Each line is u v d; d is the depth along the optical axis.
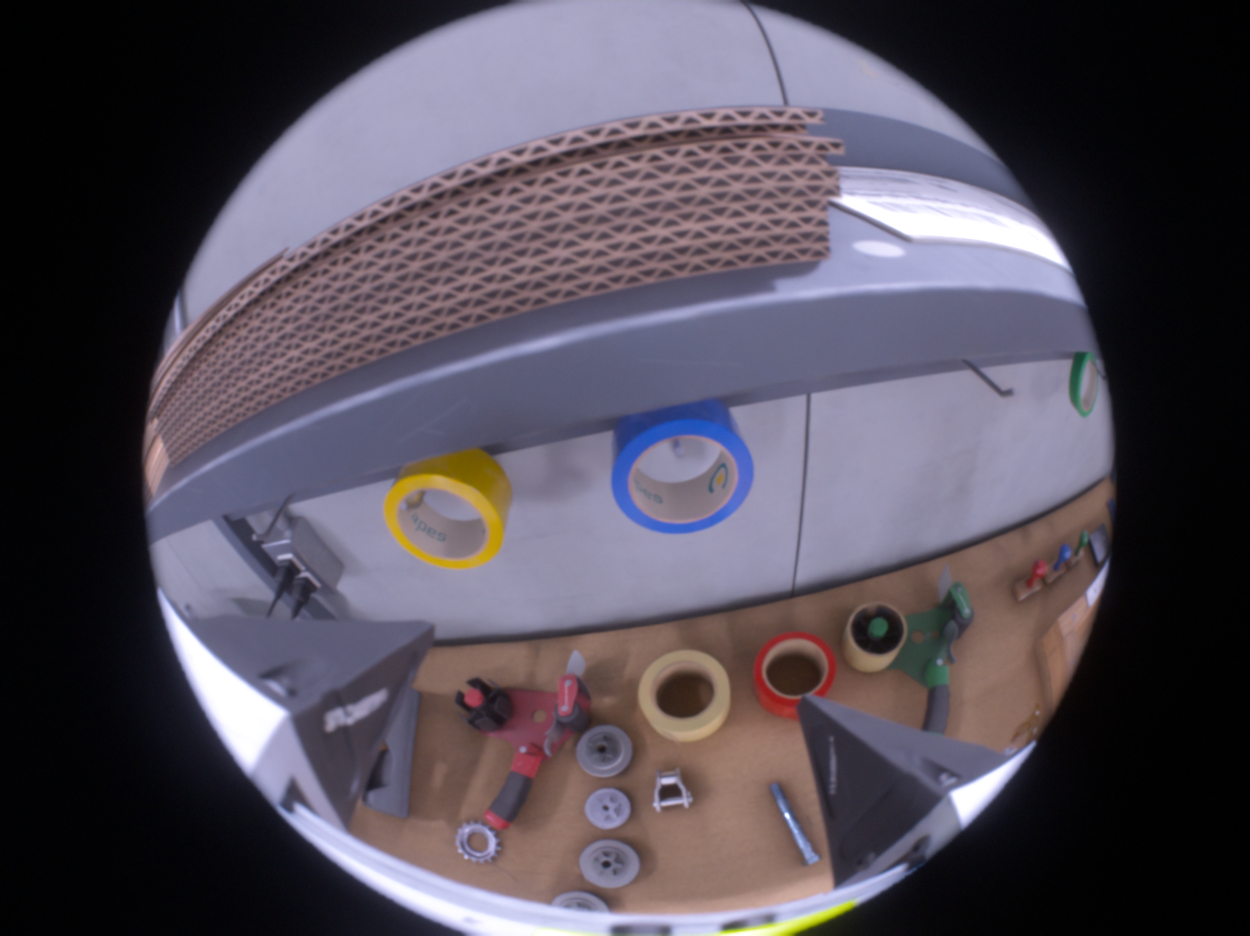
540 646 0.662
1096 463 0.537
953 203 0.142
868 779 0.068
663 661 0.559
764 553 0.593
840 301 0.084
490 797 0.489
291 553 0.481
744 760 0.479
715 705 0.500
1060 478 0.549
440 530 0.407
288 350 0.104
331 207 0.274
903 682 0.491
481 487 0.350
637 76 0.236
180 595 0.703
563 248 0.096
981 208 0.142
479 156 0.247
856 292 0.083
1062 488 0.569
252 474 0.105
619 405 0.099
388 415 0.097
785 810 0.405
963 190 0.184
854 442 0.474
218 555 0.568
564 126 0.263
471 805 0.480
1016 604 0.499
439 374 0.092
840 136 0.238
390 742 0.507
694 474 0.493
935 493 0.540
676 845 0.411
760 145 0.078
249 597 0.653
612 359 0.092
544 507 0.515
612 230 0.094
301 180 0.245
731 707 0.536
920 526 0.585
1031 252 0.097
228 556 0.569
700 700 0.553
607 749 0.500
